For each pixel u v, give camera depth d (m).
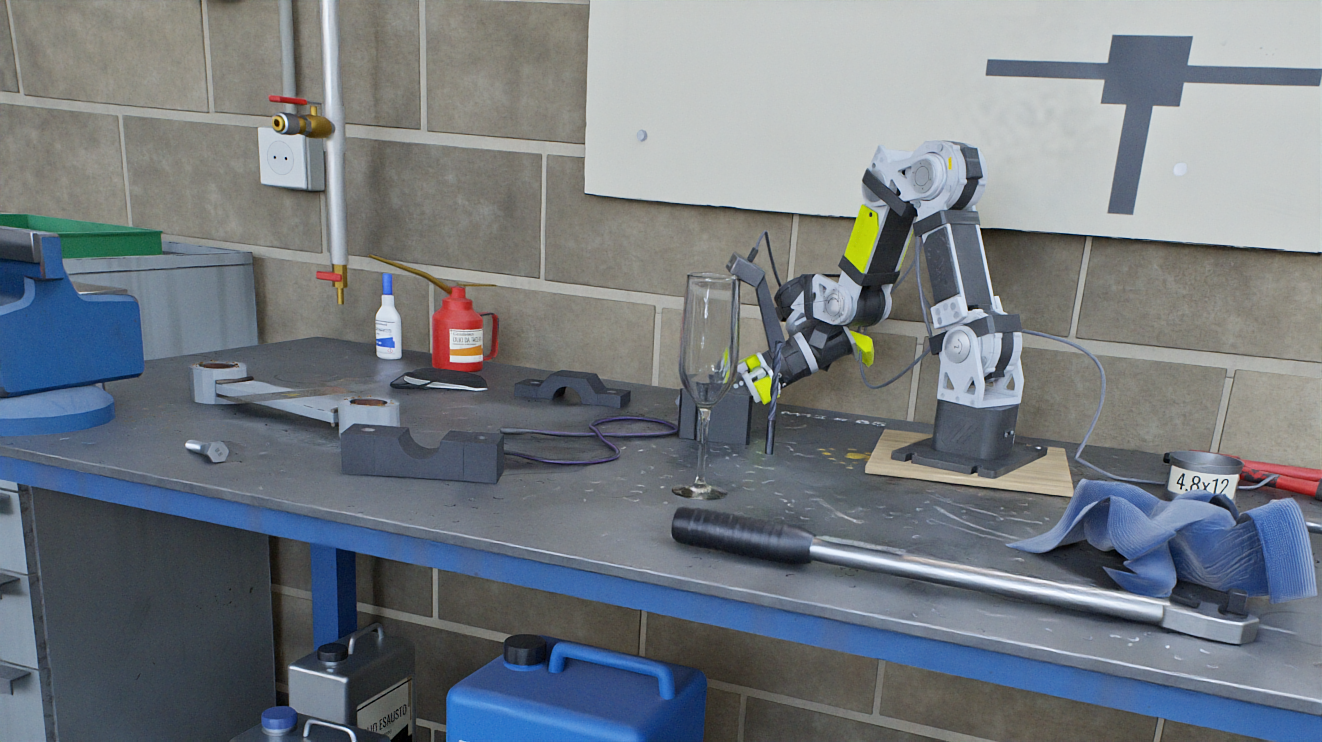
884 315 1.566
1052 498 1.319
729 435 1.467
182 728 2.066
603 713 1.536
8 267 1.253
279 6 1.882
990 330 1.366
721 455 1.406
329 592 2.031
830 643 0.991
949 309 1.395
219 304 1.976
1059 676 0.930
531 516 1.111
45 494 1.733
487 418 1.503
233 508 1.179
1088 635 0.917
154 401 1.447
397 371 1.760
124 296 1.366
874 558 0.998
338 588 2.027
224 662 2.130
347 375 1.700
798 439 1.522
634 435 1.459
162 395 1.482
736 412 1.457
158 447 1.246
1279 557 0.992
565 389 1.730
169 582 1.980
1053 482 1.350
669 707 1.584
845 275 1.523
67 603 1.802
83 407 1.294
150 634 1.962
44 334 1.276
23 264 1.245
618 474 1.285
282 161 1.932
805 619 0.994
